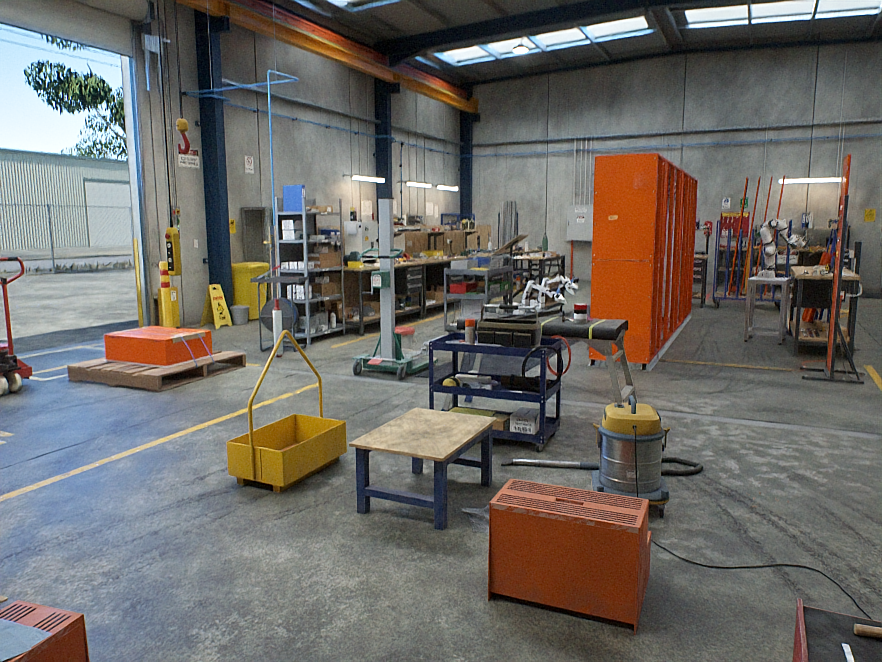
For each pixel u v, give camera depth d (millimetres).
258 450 3657
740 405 5384
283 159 11520
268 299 10673
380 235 6408
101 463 4135
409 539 3115
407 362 6352
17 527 3259
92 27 8083
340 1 11696
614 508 2496
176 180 9455
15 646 1750
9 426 4911
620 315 6698
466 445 3400
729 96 15254
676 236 8217
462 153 18158
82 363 6424
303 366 6956
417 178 15993
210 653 2291
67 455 4282
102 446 4454
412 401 5554
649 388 5955
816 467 4009
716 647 2310
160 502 3546
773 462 4096
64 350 7921
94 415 5187
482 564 2883
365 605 2576
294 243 8519
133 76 8711
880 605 2559
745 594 2639
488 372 6595
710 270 15926
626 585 2385
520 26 12600
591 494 2625
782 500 3533
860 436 4587
